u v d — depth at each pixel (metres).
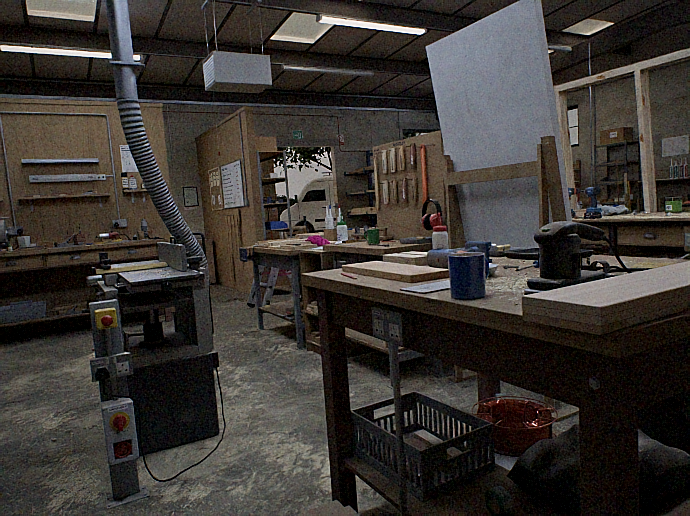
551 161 2.392
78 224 5.682
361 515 1.860
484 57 2.606
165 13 6.087
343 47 7.768
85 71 7.629
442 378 3.235
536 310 0.883
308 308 3.997
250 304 6.112
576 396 0.938
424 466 1.521
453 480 1.585
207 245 8.351
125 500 2.060
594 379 0.874
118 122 5.814
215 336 4.799
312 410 2.866
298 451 2.386
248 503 1.988
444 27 6.944
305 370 3.590
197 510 1.965
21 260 4.965
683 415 1.980
